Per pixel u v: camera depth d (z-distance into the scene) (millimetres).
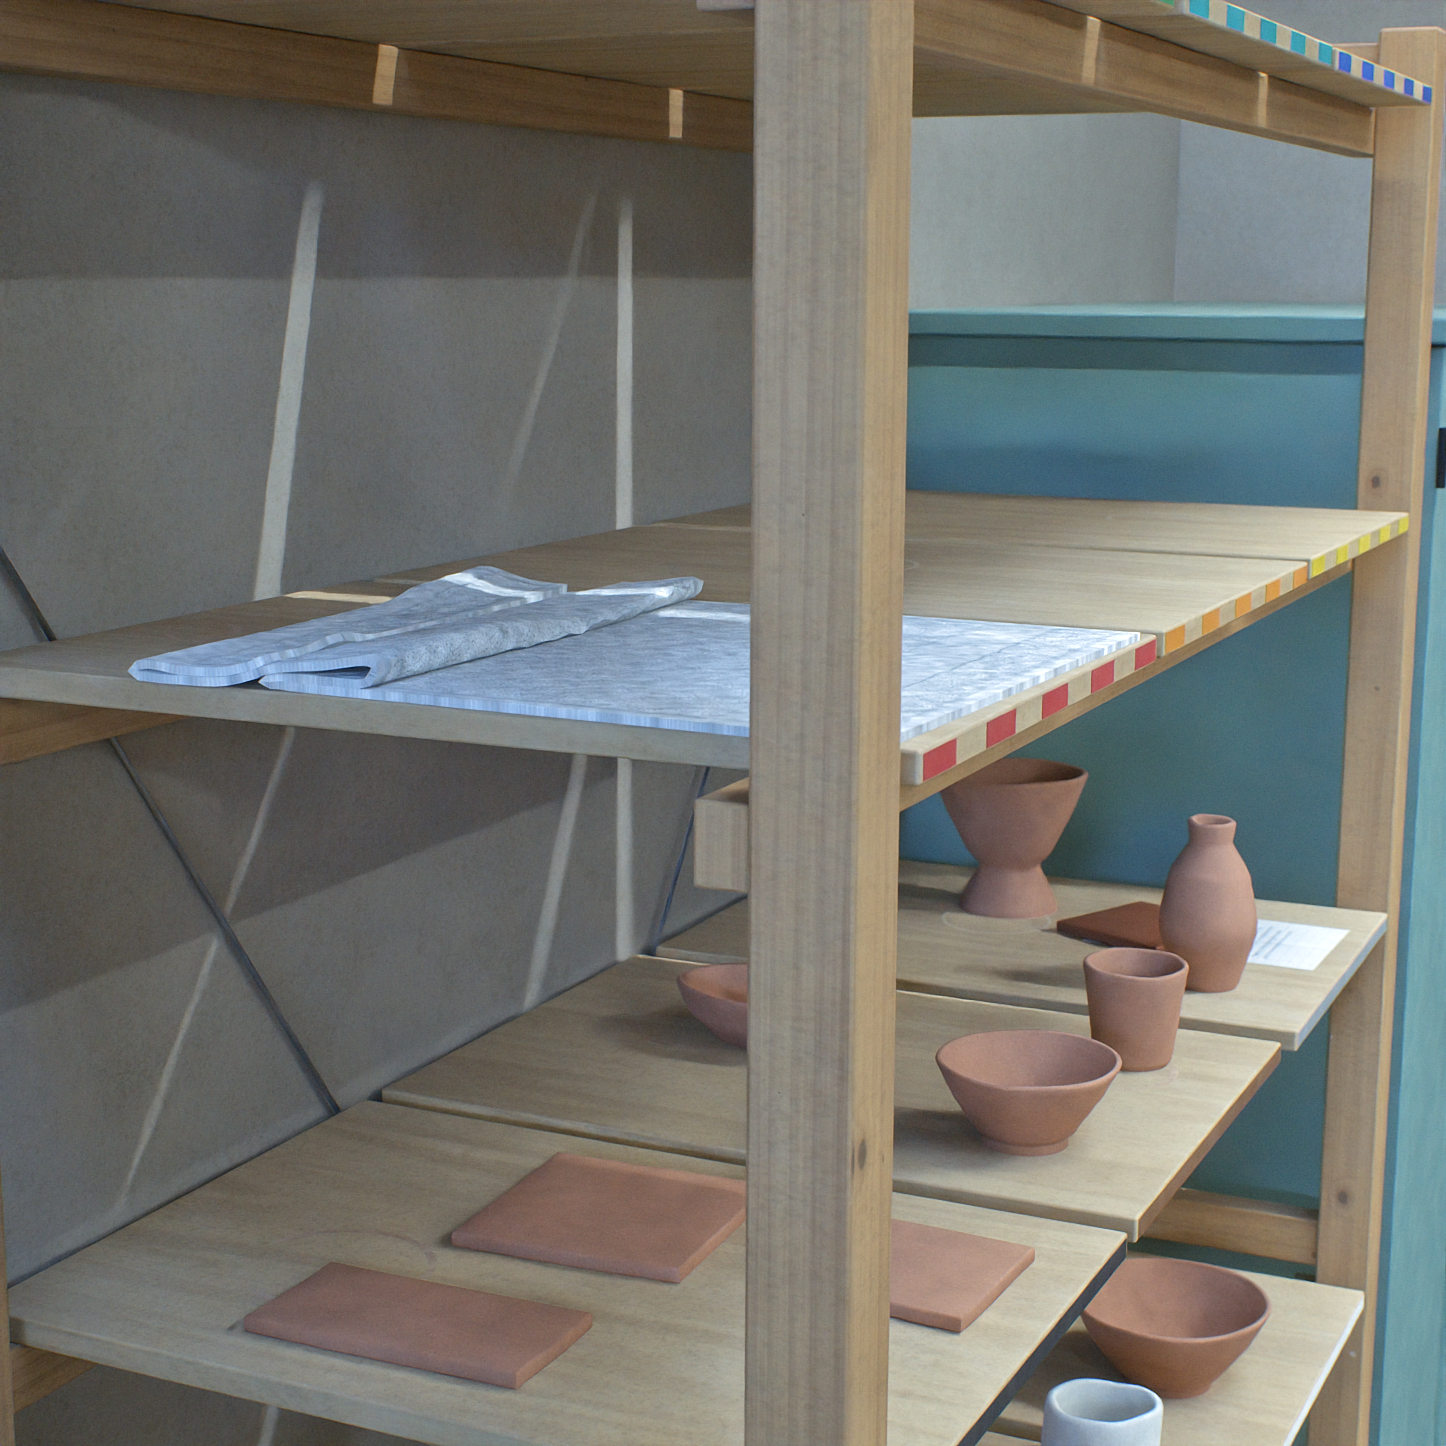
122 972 1316
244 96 1320
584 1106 1509
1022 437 2175
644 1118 1488
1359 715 1968
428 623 1212
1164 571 1525
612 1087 1544
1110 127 2816
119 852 1305
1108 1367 1890
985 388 2183
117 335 1269
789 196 871
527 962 1723
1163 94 1350
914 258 2289
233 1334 1182
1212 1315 1899
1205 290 3107
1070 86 1221
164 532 1318
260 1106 1442
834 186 863
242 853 1406
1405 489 1924
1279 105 1601
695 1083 1553
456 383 1574
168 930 1349
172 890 1349
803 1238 937
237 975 1411
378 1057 1556
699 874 934
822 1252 935
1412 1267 2321
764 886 920
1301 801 2121
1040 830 1939
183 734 1347
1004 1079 1482
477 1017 1666
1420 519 1961
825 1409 945
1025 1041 1492
